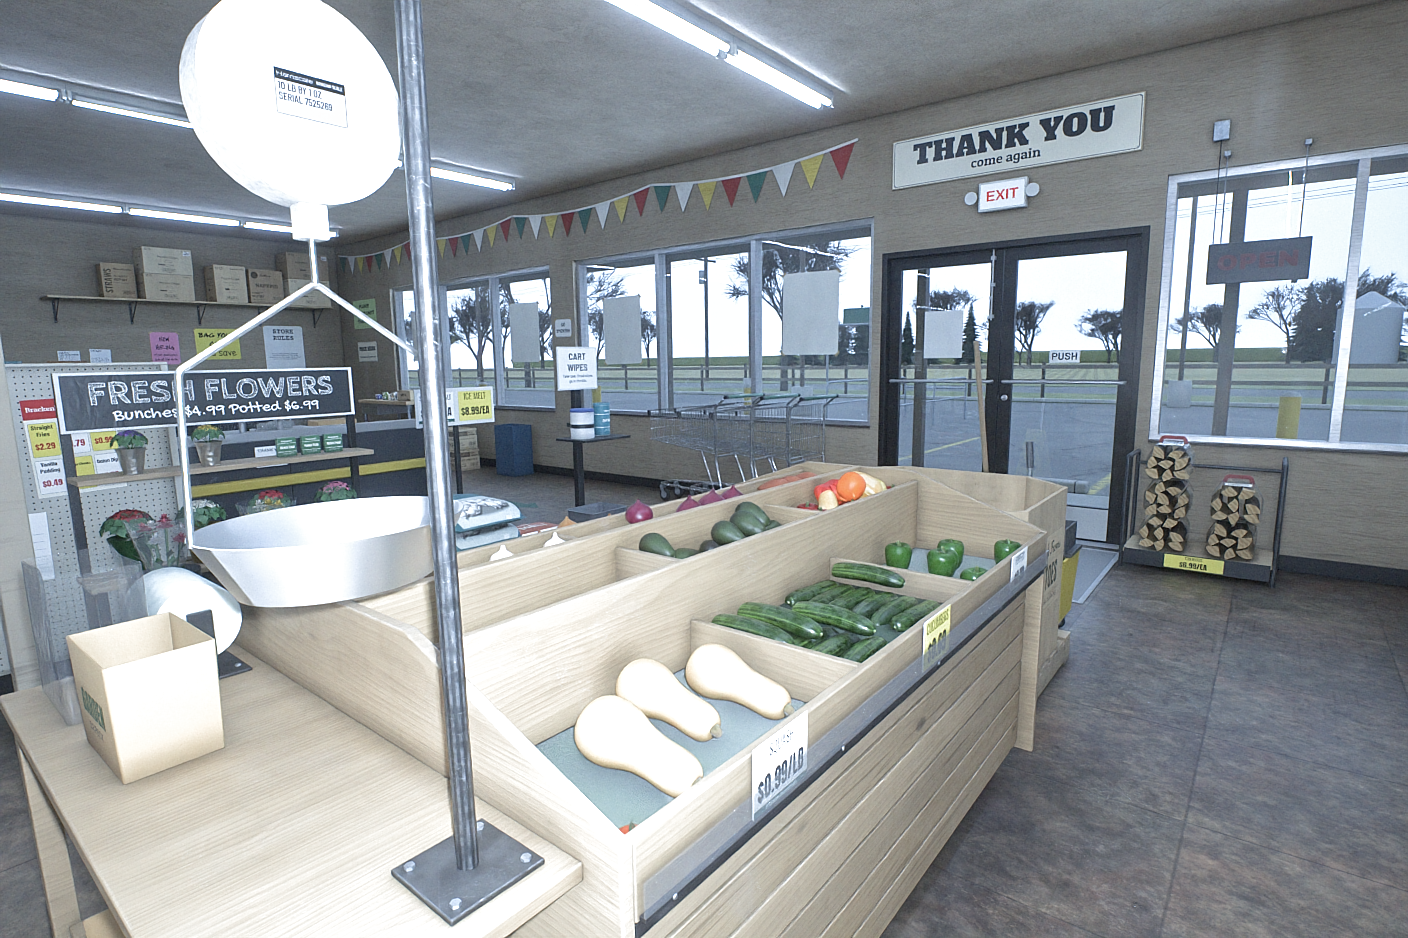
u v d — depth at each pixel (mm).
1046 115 4867
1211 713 2657
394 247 10255
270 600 789
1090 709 2710
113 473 2699
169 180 7103
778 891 1144
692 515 1791
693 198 6839
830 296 6189
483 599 1331
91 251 9032
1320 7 3854
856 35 4196
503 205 8593
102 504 3056
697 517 1808
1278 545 4031
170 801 930
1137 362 4736
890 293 5812
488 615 1343
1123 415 4885
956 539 2306
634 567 1558
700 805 877
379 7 3763
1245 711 2665
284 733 1104
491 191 7882
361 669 1110
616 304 7795
